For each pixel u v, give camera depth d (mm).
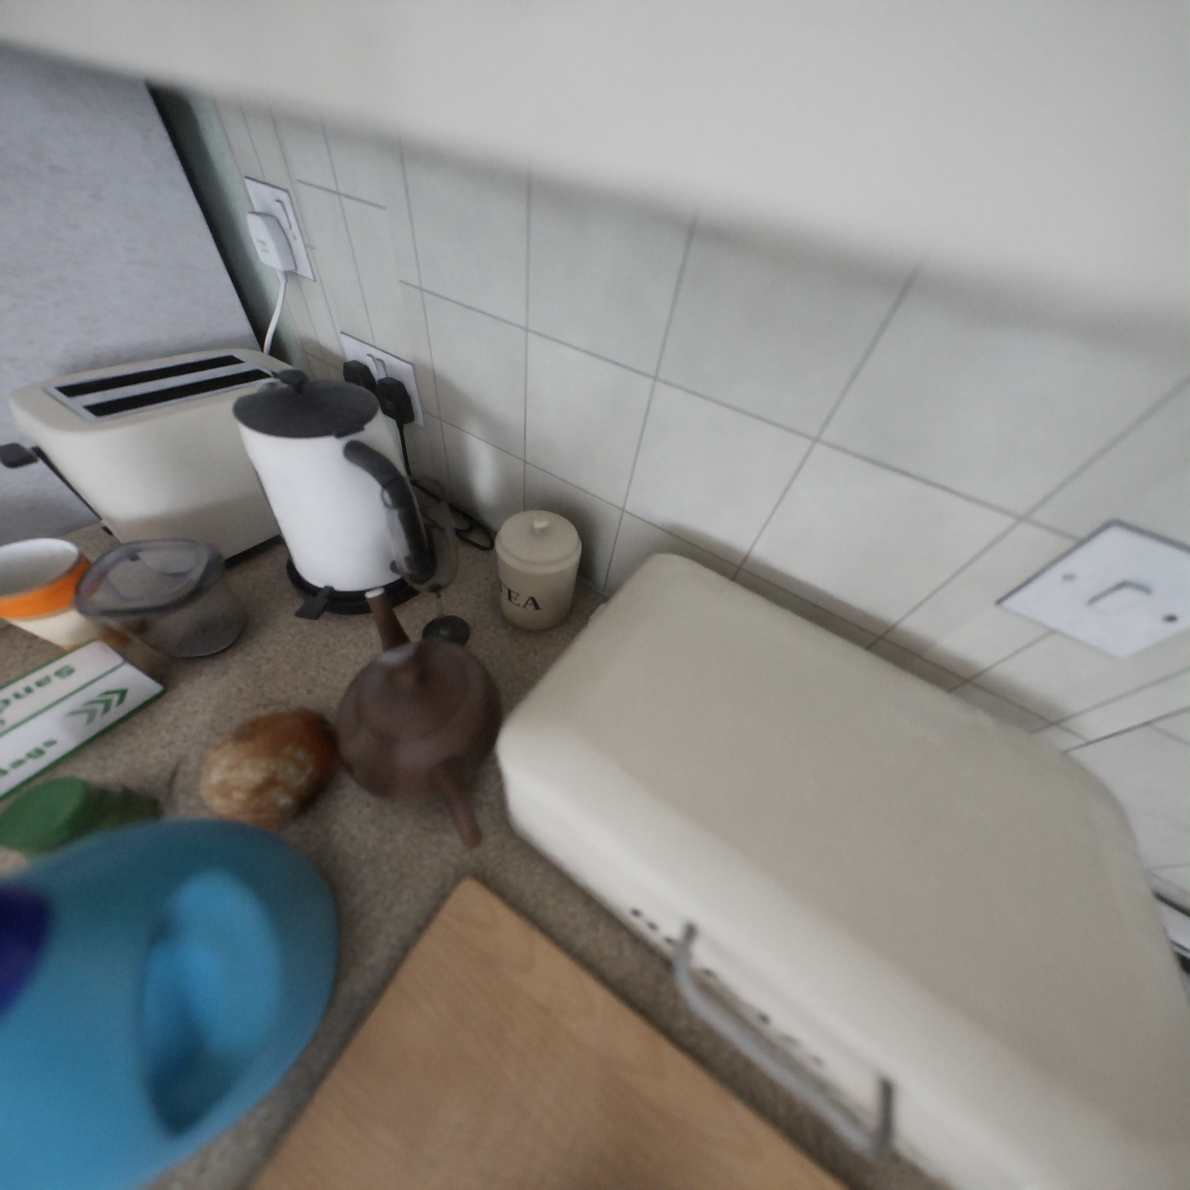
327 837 343
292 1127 232
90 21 109
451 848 351
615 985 308
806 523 367
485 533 625
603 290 344
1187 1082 184
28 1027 123
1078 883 235
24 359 455
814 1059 238
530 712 259
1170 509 244
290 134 418
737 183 60
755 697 289
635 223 304
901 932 206
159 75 108
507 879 342
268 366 507
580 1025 276
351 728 303
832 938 200
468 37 67
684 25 54
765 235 269
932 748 282
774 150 56
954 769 273
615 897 283
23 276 430
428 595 534
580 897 341
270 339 552
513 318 405
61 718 335
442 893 329
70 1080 130
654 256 309
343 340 563
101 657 357
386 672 318
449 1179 228
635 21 56
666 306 325
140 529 432
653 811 228
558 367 410
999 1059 180
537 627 513
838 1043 187
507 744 249
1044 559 290
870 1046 181
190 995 188
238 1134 240
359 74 80
